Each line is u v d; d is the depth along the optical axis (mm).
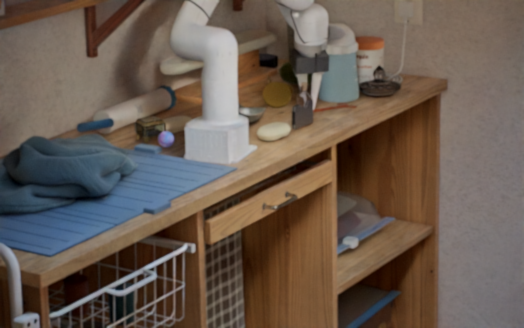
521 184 4014
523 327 4121
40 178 3053
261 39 4071
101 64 3714
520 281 4090
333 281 3701
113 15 3582
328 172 3587
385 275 4294
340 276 3813
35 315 2743
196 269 3193
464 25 3988
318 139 3515
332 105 3811
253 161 3357
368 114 3719
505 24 3923
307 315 3769
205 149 3351
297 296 3771
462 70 4025
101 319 3381
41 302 2759
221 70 3331
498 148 4025
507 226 4069
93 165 3078
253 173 3280
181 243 3170
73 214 3015
